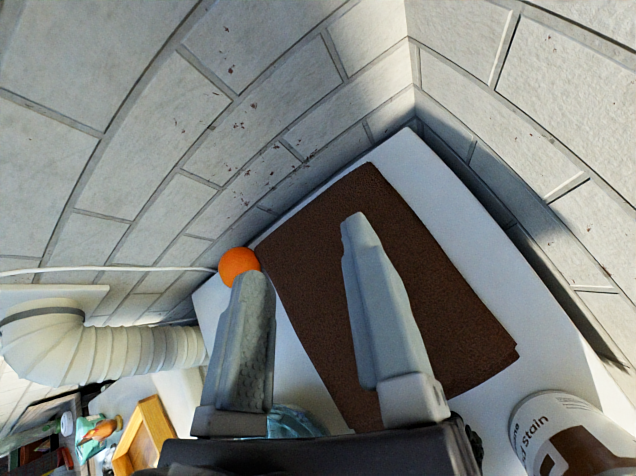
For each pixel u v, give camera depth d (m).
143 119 0.169
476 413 0.225
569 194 0.158
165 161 0.216
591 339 0.231
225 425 0.070
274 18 0.152
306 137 0.292
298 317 0.327
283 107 0.235
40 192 0.164
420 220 0.295
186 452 0.053
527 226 0.246
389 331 0.056
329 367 0.293
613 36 0.076
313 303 0.321
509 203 0.257
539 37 0.105
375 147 0.381
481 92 0.181
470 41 0.150
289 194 0.388
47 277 0.245
